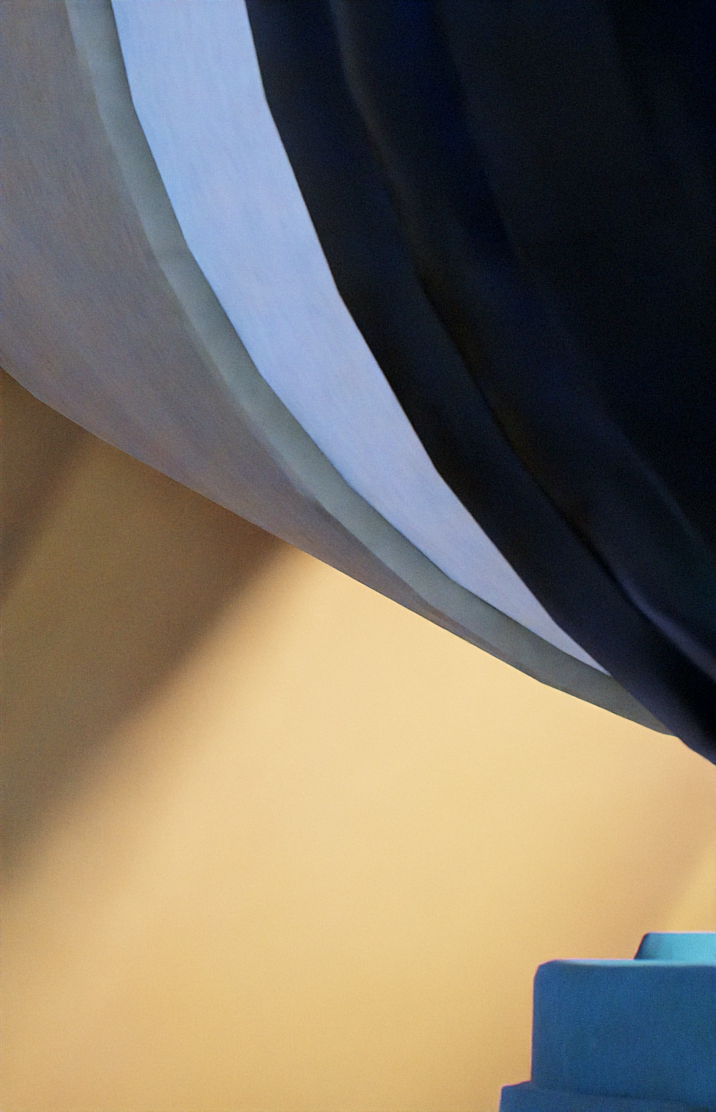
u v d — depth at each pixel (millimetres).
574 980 78
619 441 77
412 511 96
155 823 179
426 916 184
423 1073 184
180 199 99
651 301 74
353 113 78
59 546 177
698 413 75
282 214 88
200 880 180
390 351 80
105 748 178
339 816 182
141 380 116
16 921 177
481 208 76
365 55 77
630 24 71
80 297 117
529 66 73
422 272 78
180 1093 180
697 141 71
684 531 78
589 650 83
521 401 78
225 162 92
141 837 179
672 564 79
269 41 79
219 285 100
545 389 77
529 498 80
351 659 182
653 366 75
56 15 102
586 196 74
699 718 83
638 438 77
